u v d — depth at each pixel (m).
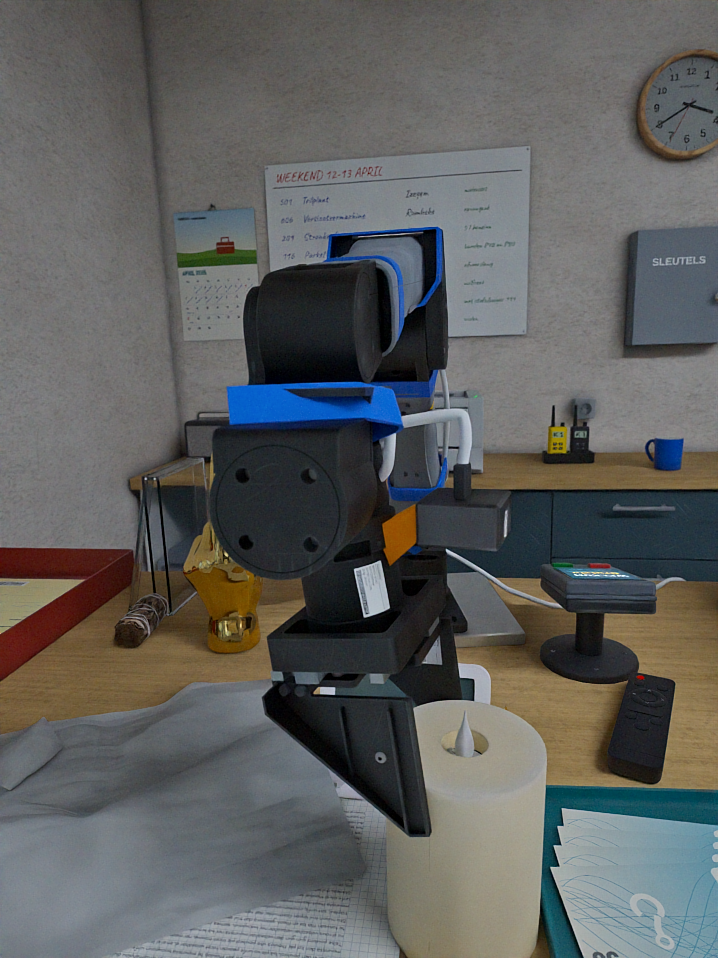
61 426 1.705
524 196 2.109
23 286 1.554
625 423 2.229
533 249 2.151
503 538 0.318
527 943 0.344
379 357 0.368
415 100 2.104
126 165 2.052
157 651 0.728
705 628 0.743
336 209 2.198
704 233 1.991
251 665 0.689
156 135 2.239
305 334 0.308
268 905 0.388
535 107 2.061
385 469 0.335
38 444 1.609
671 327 2.061
